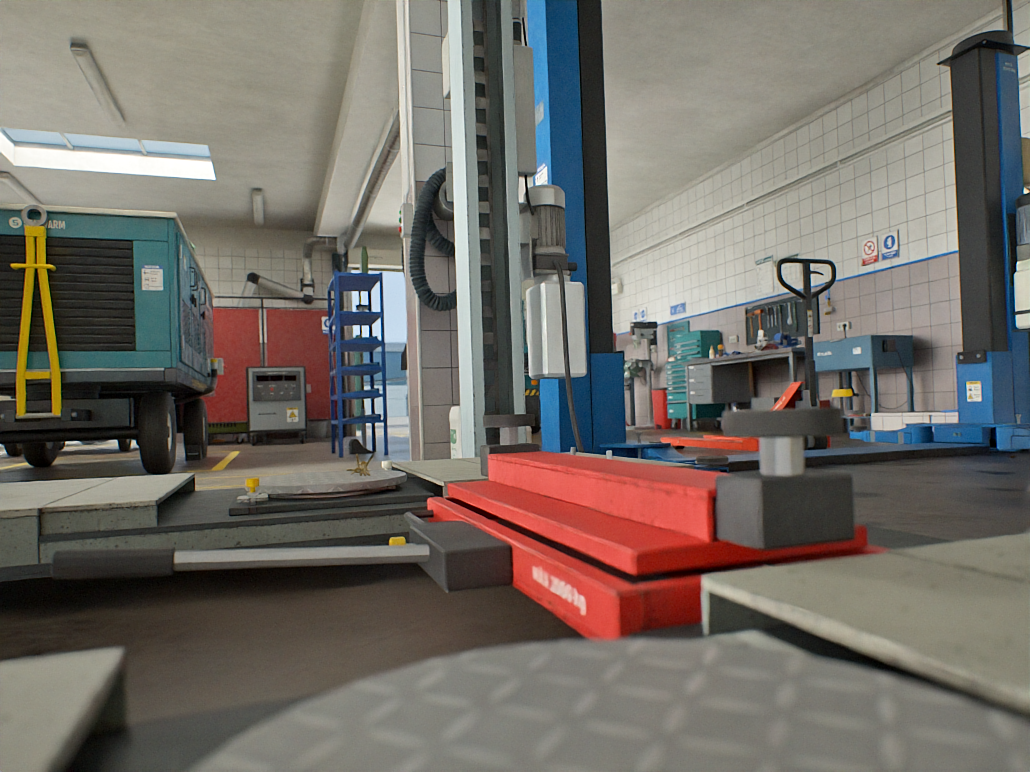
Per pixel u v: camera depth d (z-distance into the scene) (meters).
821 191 7.604
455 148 2.664
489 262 2.698
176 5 5.293
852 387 6.847
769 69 6.619
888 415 6.025
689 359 9.193
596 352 3.331
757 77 6.774
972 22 5.898
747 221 8.787
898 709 0.324
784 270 8.166
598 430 3.307
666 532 0.772
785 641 0.567
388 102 6.329
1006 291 4.241
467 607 1.205
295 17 5.503
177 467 5.180
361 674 0.909
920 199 6.456
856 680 0.359
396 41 5.300
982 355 4.188
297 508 1.462
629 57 6.305
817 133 7.637
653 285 10.971
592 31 3.371
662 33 5.918
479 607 1.203
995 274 4.210
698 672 0.376
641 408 11.425
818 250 7.667
